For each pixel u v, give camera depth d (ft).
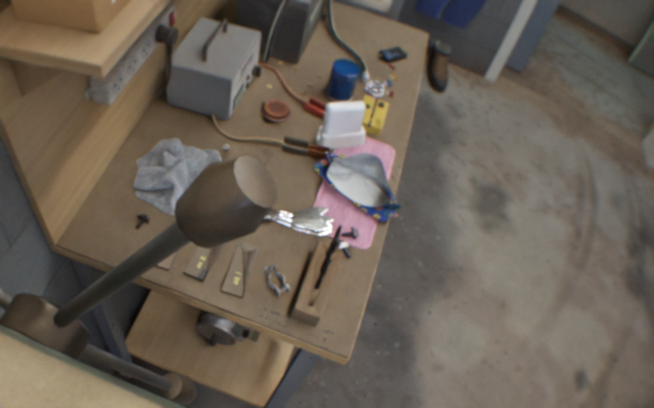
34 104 2.294
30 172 2.520
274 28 3.407
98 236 3.154
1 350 0.530
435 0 7.057
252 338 5.208
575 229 6.653
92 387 0.515
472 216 6.727
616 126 7.773
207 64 3.226
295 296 2.959
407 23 7.956
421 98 7.769
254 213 0.592
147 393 0.667
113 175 3.357
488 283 6.264
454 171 7.082
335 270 2.879
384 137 3.495
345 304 2.932
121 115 3.259
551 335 5.920
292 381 3.659
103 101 2.763
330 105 3.140
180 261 3.068
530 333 5.942
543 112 7.779
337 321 2.888
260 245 3.107
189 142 3.471
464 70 8.170
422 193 6.893
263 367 5.221
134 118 3.477
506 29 7.008
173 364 5.253
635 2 7.775
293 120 3.558
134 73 2.880
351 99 3.642
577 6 8.978
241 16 3.620
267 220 3.184
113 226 3.183
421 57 3.934
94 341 4.765
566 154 7.337
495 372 5.737
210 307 2.960
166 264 3.039
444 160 7.173
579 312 6.052
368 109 3.504
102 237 3.151
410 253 6.467
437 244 6.525
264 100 3.650
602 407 5.453
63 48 1.639
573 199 6.907
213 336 5.087
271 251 3.089
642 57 8.448
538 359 5.785
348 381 5.756
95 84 2.657
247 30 3.399
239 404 5.676
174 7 2.979
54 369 0.524
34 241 2.981
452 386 5.685
